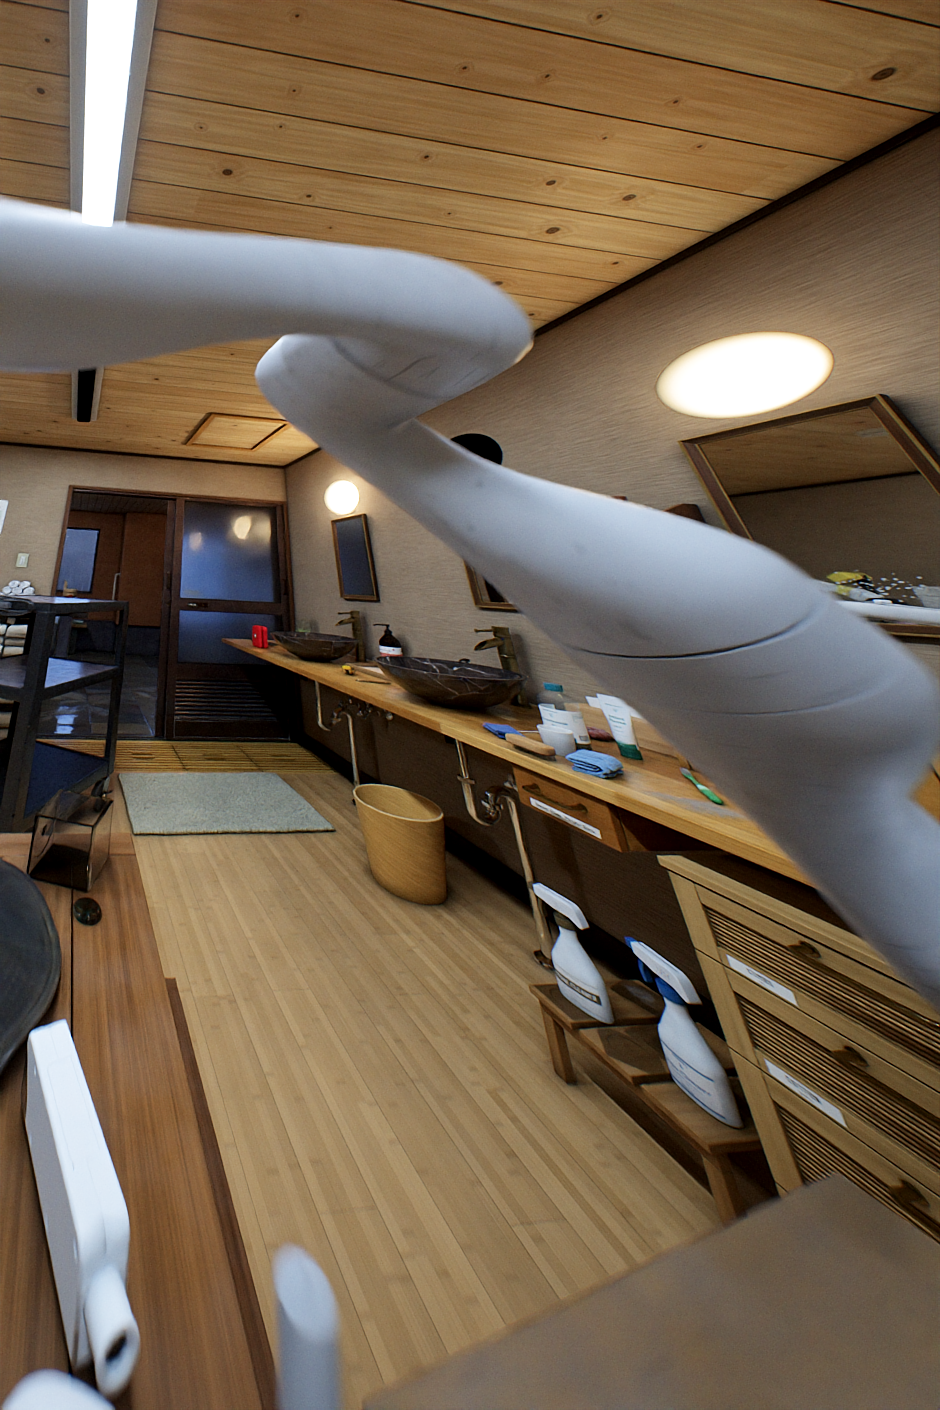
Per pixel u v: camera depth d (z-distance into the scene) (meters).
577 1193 0.690
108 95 0.860
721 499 1.055
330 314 0.150
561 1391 0.200
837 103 0.845
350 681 1.653
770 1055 0.592
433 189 1.068
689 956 1.011
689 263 1.197
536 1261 0.616
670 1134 0.774
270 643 2.632
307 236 1.229
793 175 0.987
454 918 1.272
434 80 0.844
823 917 0.592
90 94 0.861
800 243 1.006
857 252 0.926
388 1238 0.630
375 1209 0.659
